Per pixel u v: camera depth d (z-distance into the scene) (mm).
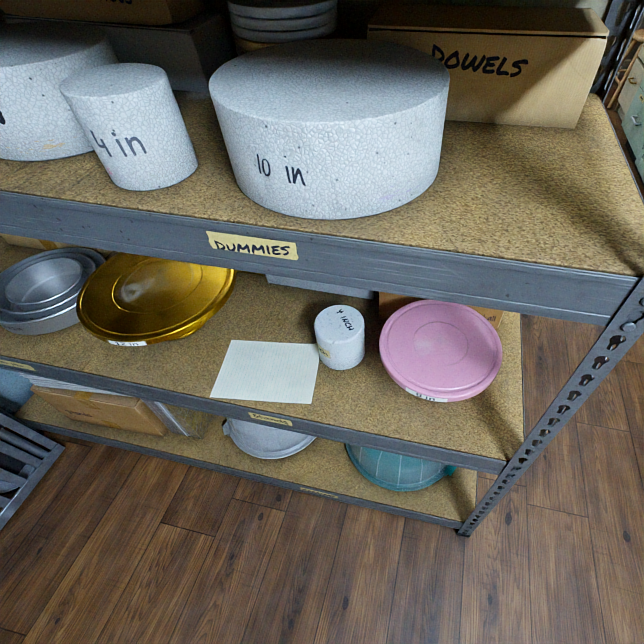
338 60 437
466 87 528
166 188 451
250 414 789
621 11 560
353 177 371
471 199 429
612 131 536
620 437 1314
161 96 403
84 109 381
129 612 1019
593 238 382
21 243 1097
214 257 452
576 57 482
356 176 371
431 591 1039
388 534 1130
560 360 1524
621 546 1103
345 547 1109
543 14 520
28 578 1073
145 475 1249
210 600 1032
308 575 1066
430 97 364
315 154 351
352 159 357
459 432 731
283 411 764
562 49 478
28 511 1184
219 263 457
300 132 337
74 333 898
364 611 1012
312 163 358
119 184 446
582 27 476
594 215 407
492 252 370
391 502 1078
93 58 476
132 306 796
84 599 1039
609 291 365
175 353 858
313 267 429
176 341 880
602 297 372
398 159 376
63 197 440
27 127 465
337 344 753
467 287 401
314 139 341
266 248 423
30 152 485
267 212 417
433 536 1125
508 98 529
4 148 481
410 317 756
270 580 1059
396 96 366
